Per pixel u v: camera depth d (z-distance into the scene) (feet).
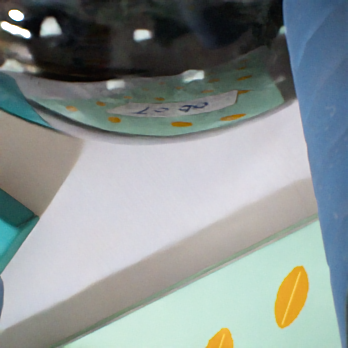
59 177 0.773
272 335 0.732
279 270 0.722
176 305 0.739
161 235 0.768
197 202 0.759
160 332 0.745
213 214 0.759
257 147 0.744
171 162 0.757
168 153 0.756
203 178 0.755
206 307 0.736
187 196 0.759
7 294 0.797
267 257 0.722
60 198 0.775
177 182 0.759
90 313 0.789
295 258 0.719
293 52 0.203
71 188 0.773
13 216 0.729
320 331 0.725
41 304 0.794
